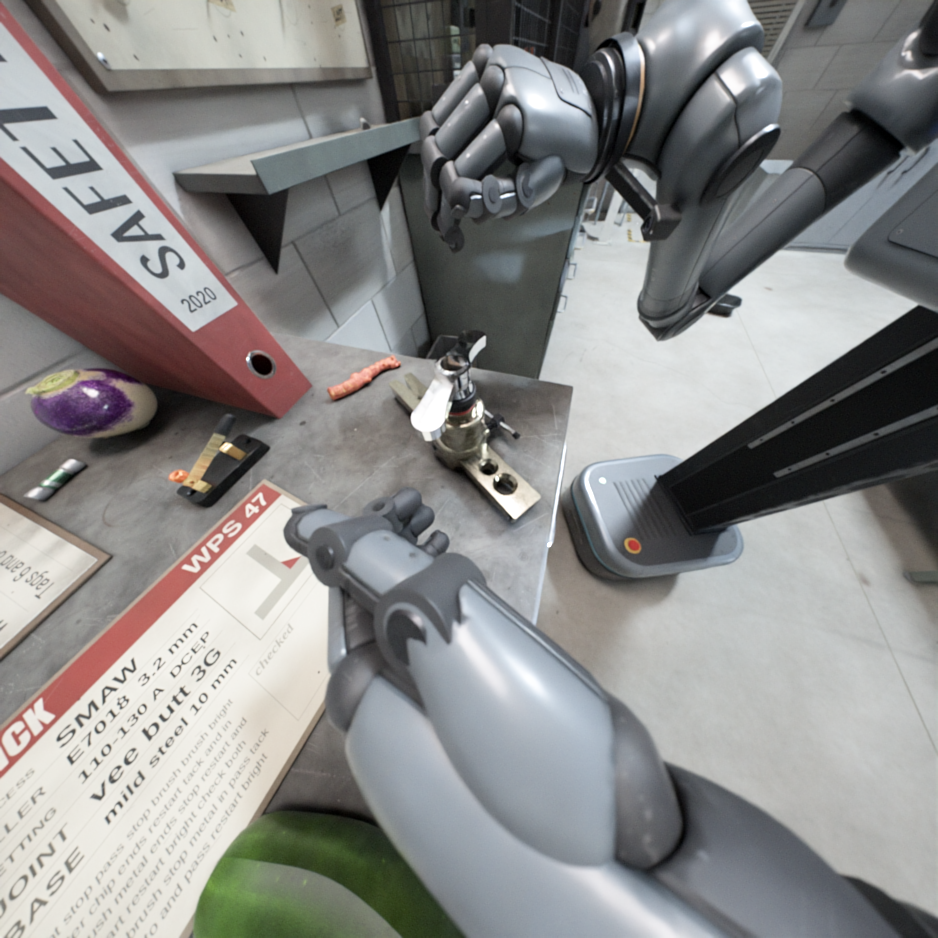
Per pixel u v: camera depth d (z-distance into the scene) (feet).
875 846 1.861
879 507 3.229
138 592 0.712
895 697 2.283
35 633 0.667
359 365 1.246
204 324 0.756
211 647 0.628
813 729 2.194
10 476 0.953
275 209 1.369
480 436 0.753
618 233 8.828
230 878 0.372
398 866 0.389
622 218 9.033
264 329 0.917
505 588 0.682
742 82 0.499
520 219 2.524
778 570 2.880
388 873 0.379
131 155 1.082
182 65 1.092
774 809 1.970
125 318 0.735
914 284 0.796
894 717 2.215
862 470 1.290
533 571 0.703
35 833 0.478
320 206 1.904
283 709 0.560
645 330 5.564
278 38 1.366
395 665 0.171
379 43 1.912
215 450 0.831
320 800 0.492
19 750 0.541
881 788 2.006
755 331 5.389
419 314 3.669
